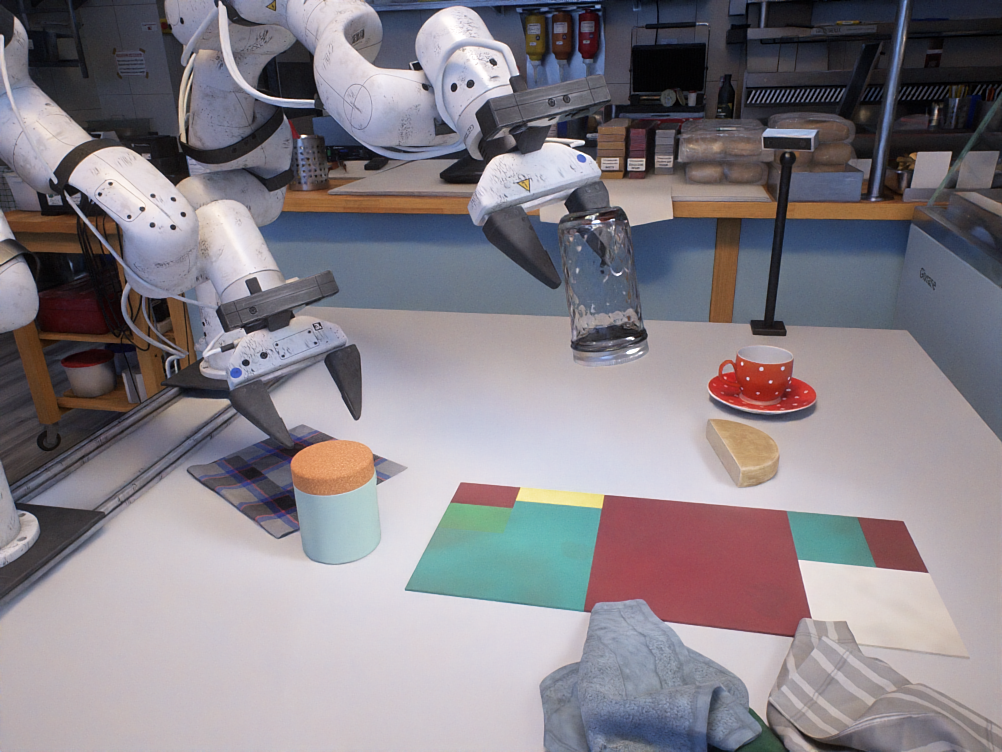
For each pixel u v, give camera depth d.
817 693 0.609
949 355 1.478
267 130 1.128
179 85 4.817
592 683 0.583
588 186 0.735
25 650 0.694
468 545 0.822
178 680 0.654
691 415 1.118
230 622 0.721
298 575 0.786
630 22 4.218
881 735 0.547
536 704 0.619
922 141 3.248
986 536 0.819
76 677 0.661
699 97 4.101
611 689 0.583
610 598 0.734
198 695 0.638
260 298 0.786
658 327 1.495
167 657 0.681
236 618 0.726
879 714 0.553
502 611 0.725
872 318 1.998
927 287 1.634
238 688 0.644
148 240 0.775
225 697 0.635
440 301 2.254
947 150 3.265
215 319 1.203
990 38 3.868
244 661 0.673
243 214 0.878
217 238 0.854
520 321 1.553
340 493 0.770
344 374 0.872
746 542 0.814
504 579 0.766
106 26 4.691
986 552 0.793
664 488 0.928
